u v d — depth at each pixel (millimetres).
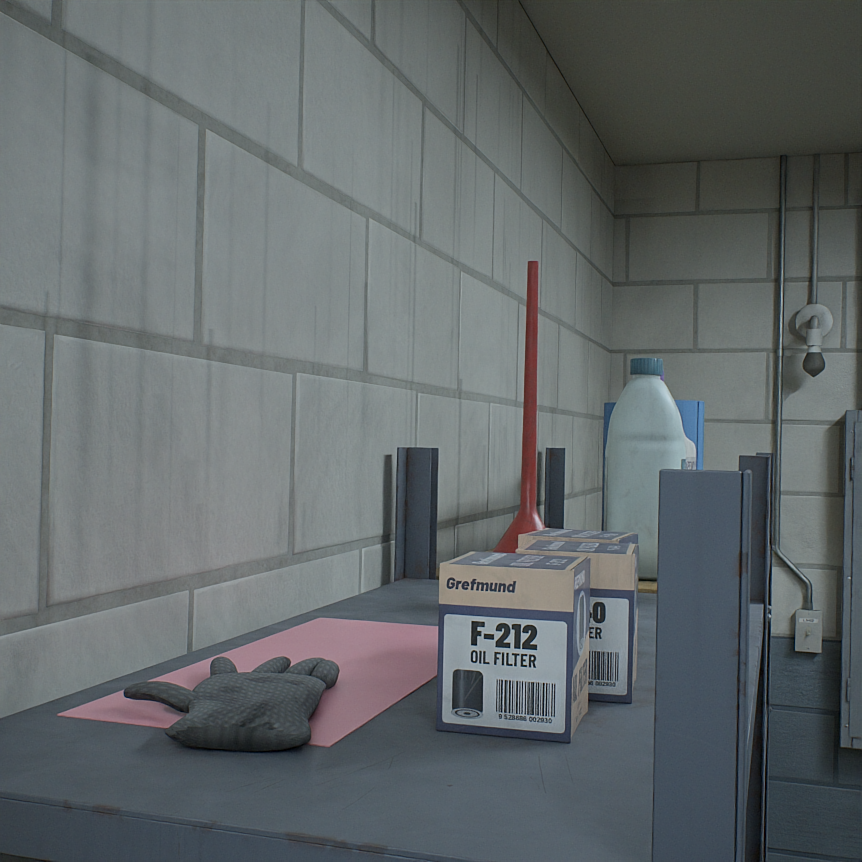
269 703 669
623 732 690
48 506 769
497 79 1938
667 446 1459
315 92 1189
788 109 2708
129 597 867
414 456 1439
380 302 1390
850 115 2746
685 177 3229
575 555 776
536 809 542
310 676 765
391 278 1428
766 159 3159
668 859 446
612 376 3285
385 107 1398
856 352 3077
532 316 1191
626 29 2209
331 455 1248
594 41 2279
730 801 439
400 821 520
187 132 936
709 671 443
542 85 2288
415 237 1525
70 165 783
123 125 845
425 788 571
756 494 1306
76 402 795
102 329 827
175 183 919
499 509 2009
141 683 718
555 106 2422
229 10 1003
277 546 1120
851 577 2976
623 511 1468
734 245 3184
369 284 1354
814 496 3105
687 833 444
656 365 1478
